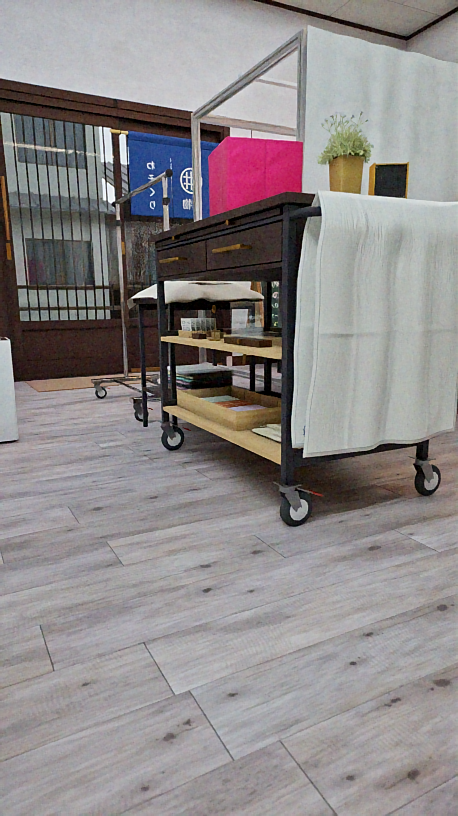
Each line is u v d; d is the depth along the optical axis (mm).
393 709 824
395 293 1362
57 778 716
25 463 2102
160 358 2167
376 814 662
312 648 964
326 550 1336
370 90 2484
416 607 1089
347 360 1319
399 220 1320
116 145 4411
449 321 1443
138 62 4369
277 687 870
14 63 3983
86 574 1236
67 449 2294
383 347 1336
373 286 1303
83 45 4170
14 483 1870
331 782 703
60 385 4066
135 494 1743
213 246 1661
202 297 2255
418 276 1349
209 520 1527
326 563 1271
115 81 4312
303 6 4889
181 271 1895
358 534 1425
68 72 4151
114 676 901
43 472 1986
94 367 4616
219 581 1195
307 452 1311
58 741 774
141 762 736
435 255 1387
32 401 3437
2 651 972
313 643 978
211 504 1647
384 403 1409
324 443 1327
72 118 4232
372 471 1945
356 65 2414
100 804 679
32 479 1909
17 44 3974
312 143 2380
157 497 1713
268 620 1049
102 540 1410
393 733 780
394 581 1188
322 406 1303
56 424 2772
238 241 1523
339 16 5070
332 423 1328
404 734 778
